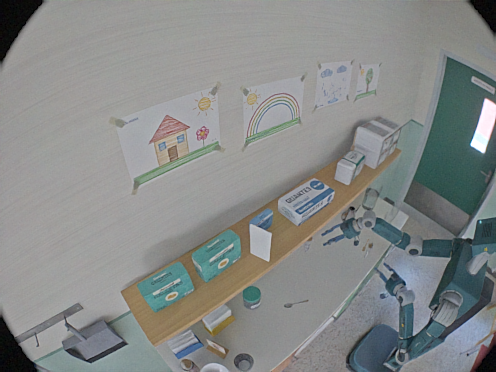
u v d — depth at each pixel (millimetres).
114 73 467
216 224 988
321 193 1067
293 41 778
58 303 594
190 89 632
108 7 362
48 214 488
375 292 2173
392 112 1830
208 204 903
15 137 348
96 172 553
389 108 1736
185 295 765
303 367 1659
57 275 565
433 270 2285
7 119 313
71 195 523
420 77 2090
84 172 528
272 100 859
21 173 391
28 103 342
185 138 700
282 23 704
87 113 467
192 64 595
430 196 2786
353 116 1352
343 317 2002
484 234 677
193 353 1009
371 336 1599
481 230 710
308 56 866
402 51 1470
